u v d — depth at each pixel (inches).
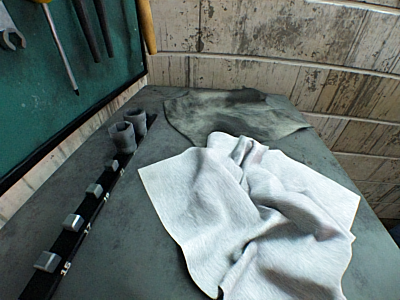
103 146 10.17
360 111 18.88
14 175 5.66
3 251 5.22
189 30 15.98
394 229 30.09
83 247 5.61
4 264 4.91
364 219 6.63
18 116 5.81
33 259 5.14
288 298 4.49
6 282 4.53
